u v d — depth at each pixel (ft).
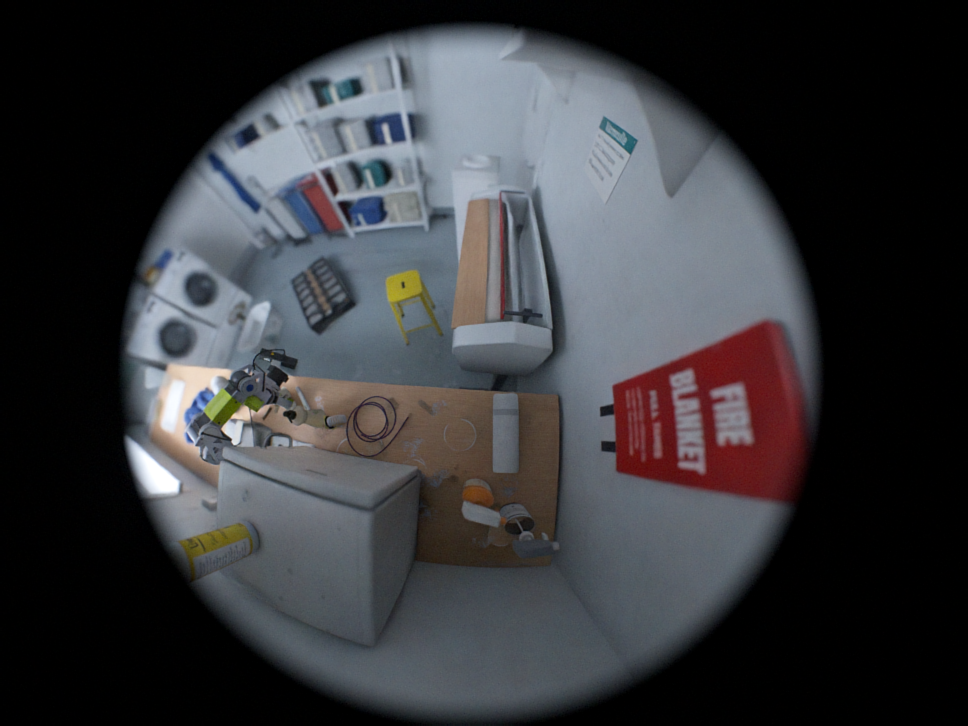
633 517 0.918
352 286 6.356
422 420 2.174
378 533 0.923
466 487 1.636
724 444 0.438
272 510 0.848
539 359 2.365
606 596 0.886
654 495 0.812
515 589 1.367
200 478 1.813
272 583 0.699
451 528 1.848
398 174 5.047
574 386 1.985
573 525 1.582
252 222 6.280
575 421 1.896
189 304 3.749
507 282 2.449
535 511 1.889
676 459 0.639
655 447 0.772
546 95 1.936
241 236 6.203
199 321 4.257
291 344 5.758
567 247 2.117
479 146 4.733
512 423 1.903
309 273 6.106
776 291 0.303
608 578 0.939
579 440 1.771
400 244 6.904
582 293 1.832
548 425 2.148
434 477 2.004
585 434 1.676
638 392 0.941
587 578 1.148
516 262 2.494
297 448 1.612
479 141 4.570
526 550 1.084
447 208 7.183
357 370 5.465
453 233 7.027
